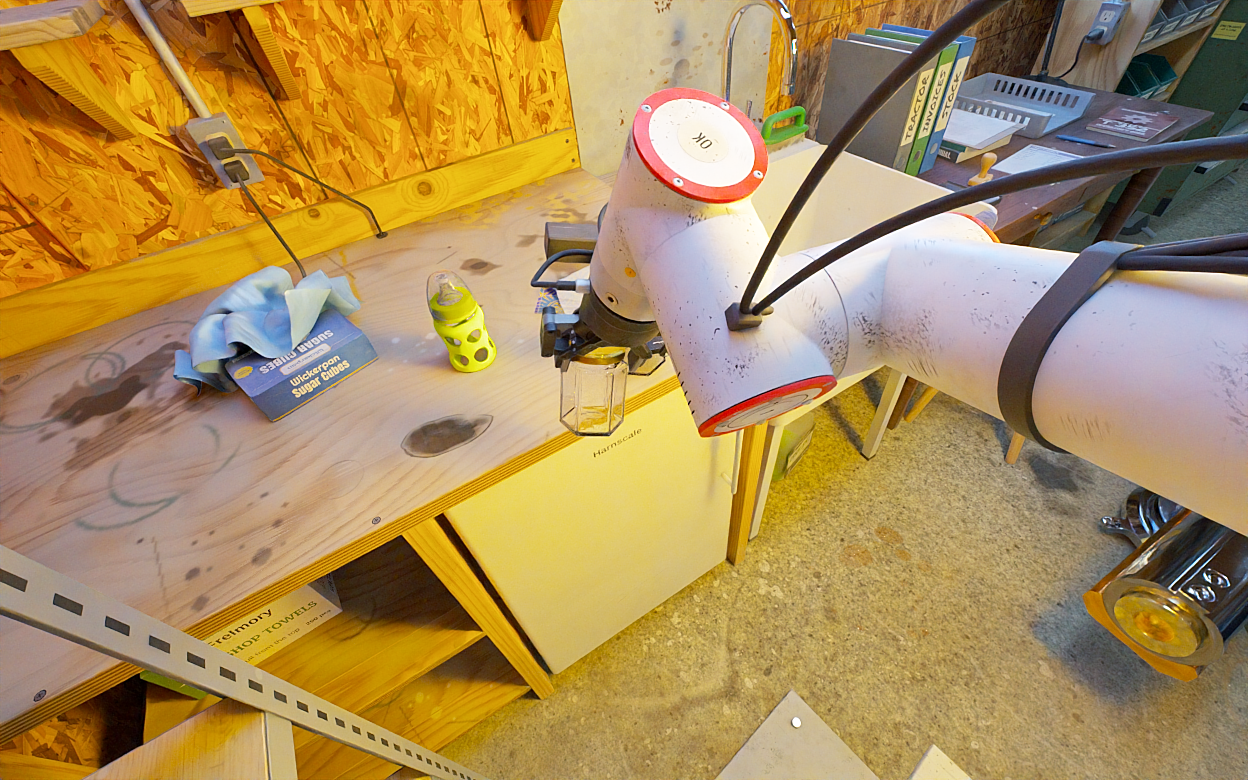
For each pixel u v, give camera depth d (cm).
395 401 72.5
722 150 28.0
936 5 158.6
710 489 108.3
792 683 122.3
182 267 93.9
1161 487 16.6
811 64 146.1
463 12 95.7
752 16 127.2
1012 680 119.0
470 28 97.8
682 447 91.5
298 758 109.0
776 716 116.9
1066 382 18.1
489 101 107.0
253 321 75.5
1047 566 136.4
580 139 122.0
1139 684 116.4
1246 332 14.4
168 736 44.5
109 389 79.7
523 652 102.7
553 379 72.9
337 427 69.8
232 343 71.3
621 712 121.1
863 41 126.4
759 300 25.6
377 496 61.3
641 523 100.4
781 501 156.5
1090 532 141.8
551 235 45.5
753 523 141.2
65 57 68.0
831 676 122.7
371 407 72.0
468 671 118.2
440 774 77.1
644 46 117.2
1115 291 17.7
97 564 58.0
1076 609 128.4
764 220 135.9
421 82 98.6
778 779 109.0
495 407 70.0
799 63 143.7
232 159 86.6
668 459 91.3
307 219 100.1
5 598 28.1
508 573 85.1
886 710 117.0
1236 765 105.3
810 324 25.8
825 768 109.6
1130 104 156.8
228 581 55.1
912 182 114.8
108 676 50.4
